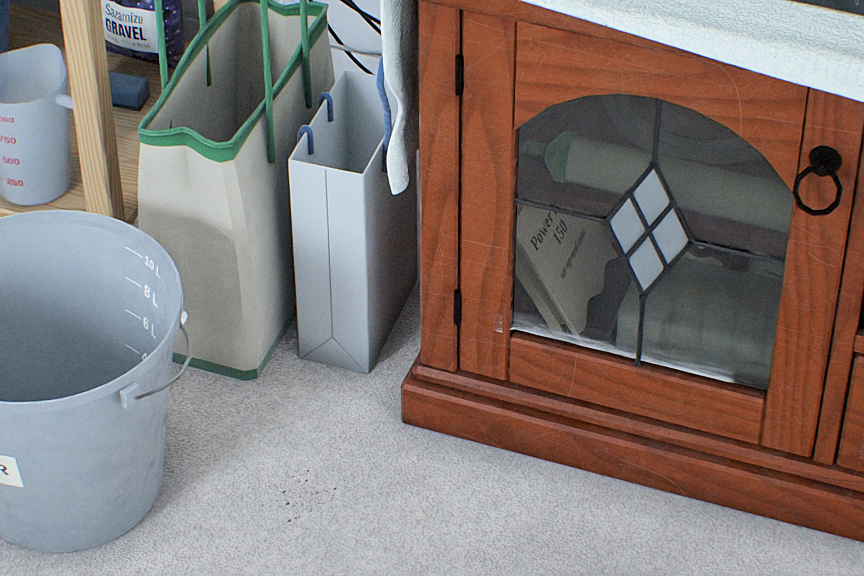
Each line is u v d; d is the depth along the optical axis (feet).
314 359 8.340
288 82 7.914
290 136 8.033
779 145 6.789
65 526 7.521
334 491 7.869
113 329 7.863
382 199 7.955
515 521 7.763
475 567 7.609
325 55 8.193
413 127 7.516
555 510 7.800
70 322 7.894
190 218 7.838
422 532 7.727
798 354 7.305
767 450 7.643
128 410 7.226
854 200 6.833
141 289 7.673
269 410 8.165
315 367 8.330
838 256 6.984
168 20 9.071
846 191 6.810
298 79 7.993
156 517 7.778
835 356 7.263
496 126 7.138
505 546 7.678
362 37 9.331
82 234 7.678
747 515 7.777
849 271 7.015
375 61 9.342
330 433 8.078
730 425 7.621
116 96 9.076
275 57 8.376
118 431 7.263
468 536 7.713
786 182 6.870
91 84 8.018
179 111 8.000
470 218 7.432
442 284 7.664
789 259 7.062
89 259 7.730
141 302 7.704
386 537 7.710
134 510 7.660
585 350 7.682
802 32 6.502
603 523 7.754
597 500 7.834
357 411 8.160
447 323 7.777
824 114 6.655
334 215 7.831
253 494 7.859
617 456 7.818
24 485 7.337
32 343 7.917
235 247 7.809
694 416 7.654
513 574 7.585
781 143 6.781
